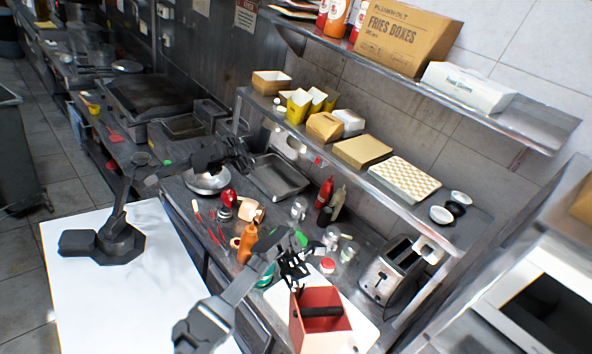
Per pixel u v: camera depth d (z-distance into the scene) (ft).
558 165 3.035
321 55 4.730
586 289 2.071
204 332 2.046
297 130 4.073
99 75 7.740
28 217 7.021
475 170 3.597
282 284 3.834
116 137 6.834
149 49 8.902
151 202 4.831
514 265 2.367
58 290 3.460
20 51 12.812
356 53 3.387
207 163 2.935
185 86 8.095
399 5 2.965
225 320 2.126
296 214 4.826
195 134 6.435
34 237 6.674
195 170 2.991
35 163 8.392
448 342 2.426
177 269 4.014
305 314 2.731
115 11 10.083
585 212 1.770
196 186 4.951
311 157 3.998
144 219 4.534
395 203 3.263
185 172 4.866
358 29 3.653
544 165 3.116
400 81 3.066
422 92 2.941
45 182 7.950
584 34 2.664
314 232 4.766
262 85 4.576
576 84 2.785
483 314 2.636
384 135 4.329
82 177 8.389
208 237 4.204
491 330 2.615
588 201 1.748
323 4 3.902
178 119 6.781
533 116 3.014
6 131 5.679
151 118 6.604
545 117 2.986
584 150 2.867
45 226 4.060
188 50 7.482
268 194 5.096
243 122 6.654
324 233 4.562
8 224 6.766
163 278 3.869
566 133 2.794
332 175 4.863
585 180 2.335
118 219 3.713
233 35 6.085
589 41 2.654
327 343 2.684
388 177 3.483
